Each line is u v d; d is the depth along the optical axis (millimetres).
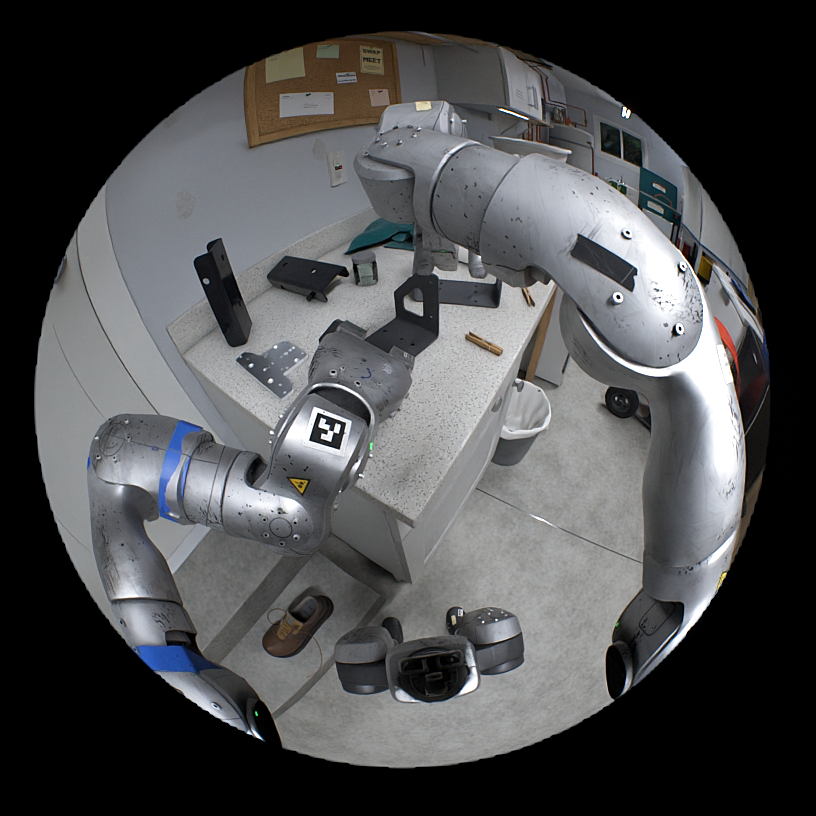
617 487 1228
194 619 652
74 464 407
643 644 76
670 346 81
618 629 111
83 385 417
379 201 152
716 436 71
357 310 642
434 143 115
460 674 289
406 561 635
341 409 189
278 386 504
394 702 736
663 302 79
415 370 515
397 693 300
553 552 1088
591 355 114
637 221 82
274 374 524
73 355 367
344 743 555
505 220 105
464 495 974
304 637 756
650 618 88
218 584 750
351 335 276
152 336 531
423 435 432
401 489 382
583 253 91
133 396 567
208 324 638
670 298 77
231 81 275
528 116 1039
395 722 663
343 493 486
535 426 1246
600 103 2156
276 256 722
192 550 816
